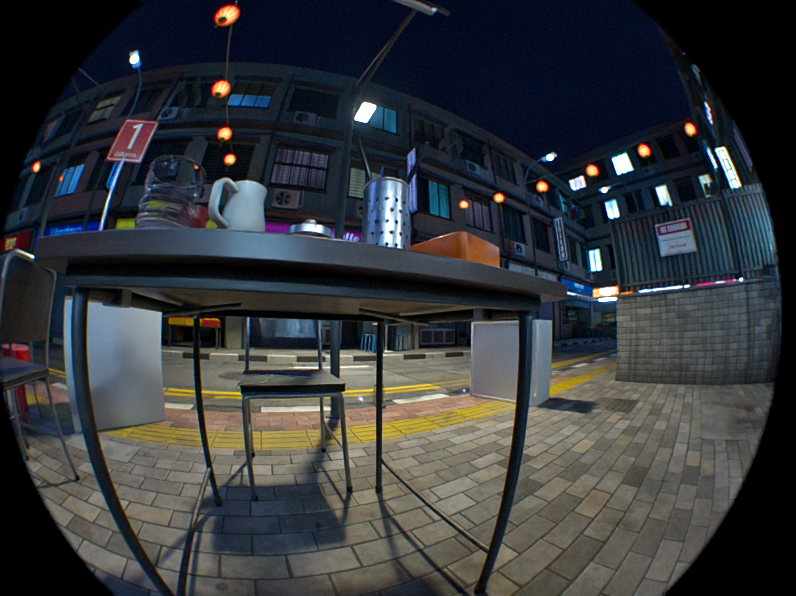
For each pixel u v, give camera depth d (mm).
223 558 416
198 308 471
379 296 285
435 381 3487
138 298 303
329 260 229
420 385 3245
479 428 1673
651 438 900
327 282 262
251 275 230
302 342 1312
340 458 1253
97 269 151
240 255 196
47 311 343
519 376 417
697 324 1468
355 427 1740
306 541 595
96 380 835
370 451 1361
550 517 627
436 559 535
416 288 305
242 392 807
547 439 1324
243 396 837
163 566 265
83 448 527
